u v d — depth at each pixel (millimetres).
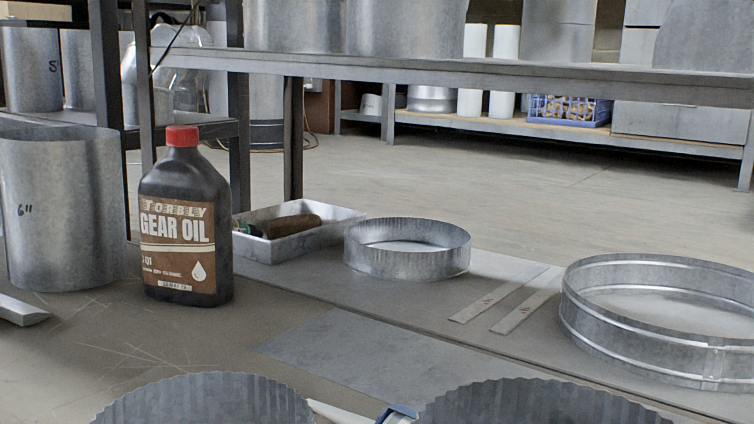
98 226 887
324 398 641
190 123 1546
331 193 2430
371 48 1062
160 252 839
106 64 1337
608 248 1877
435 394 654
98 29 1321
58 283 875
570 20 1104
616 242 1939
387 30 1044
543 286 1206
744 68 849
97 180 875
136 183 2479
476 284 1213
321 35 1185
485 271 1285
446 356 735
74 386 646
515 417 333
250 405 430
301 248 1335
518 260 1358
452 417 316
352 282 1201
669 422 294
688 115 2771
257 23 1189
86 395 631
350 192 2457
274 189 2461
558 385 325
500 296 1152
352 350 741
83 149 852
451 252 1234
